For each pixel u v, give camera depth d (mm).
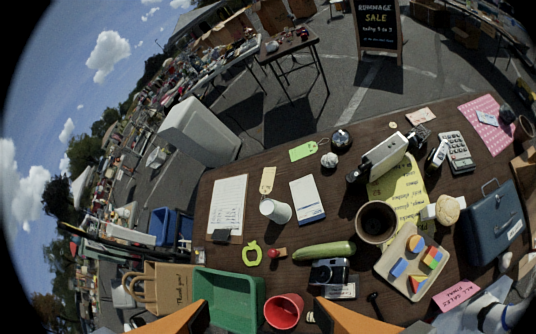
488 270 147
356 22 1367
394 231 311
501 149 230
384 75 1516
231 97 2814
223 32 3890
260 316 384
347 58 1930
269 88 2359
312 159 616
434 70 1205
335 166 561
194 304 69
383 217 390
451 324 183
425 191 379
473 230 210
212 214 715
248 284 494
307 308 385
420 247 298
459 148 344
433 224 328
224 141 1724
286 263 484
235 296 488
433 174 382
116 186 5670
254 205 640
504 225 122
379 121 552
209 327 1094
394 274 301
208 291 511
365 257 391
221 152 1695
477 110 331
